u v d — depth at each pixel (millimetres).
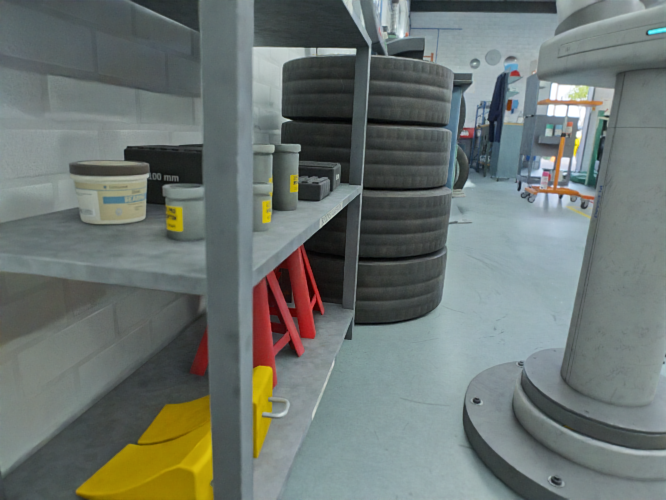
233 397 452
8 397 674
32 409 722
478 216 3689
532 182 5141
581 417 796
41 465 667
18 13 629
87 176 591
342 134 1355
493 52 10877
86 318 831
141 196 641
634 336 789
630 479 768
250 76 398
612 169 781
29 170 676
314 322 1234
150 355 1056
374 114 1329
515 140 6765
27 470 656
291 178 780
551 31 10556
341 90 1323
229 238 410
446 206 1517
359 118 1200
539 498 755
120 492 586
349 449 887
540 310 1677
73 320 799
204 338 941
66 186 753
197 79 1152
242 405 457
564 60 815
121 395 856
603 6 796
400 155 1371
